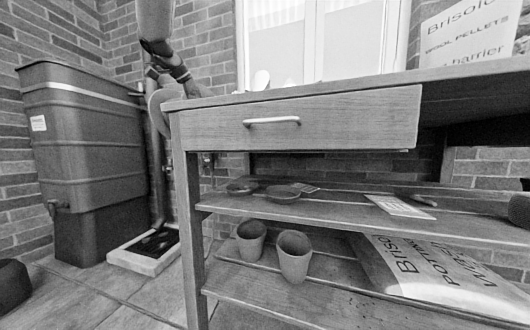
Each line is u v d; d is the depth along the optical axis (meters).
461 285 0.302
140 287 0.614
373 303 0.335
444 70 0.175
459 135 0.485
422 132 0.587
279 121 0.199
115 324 0.482
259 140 0.251
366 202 0.350
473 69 0.168
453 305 0.288
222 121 0.267
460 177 0.569
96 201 0.733
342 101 0.208
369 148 0.206
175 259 0.768
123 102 0.840
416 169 0.606
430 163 0.590
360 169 0.665
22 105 0.726
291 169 0.757
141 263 0.680
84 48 0.935
